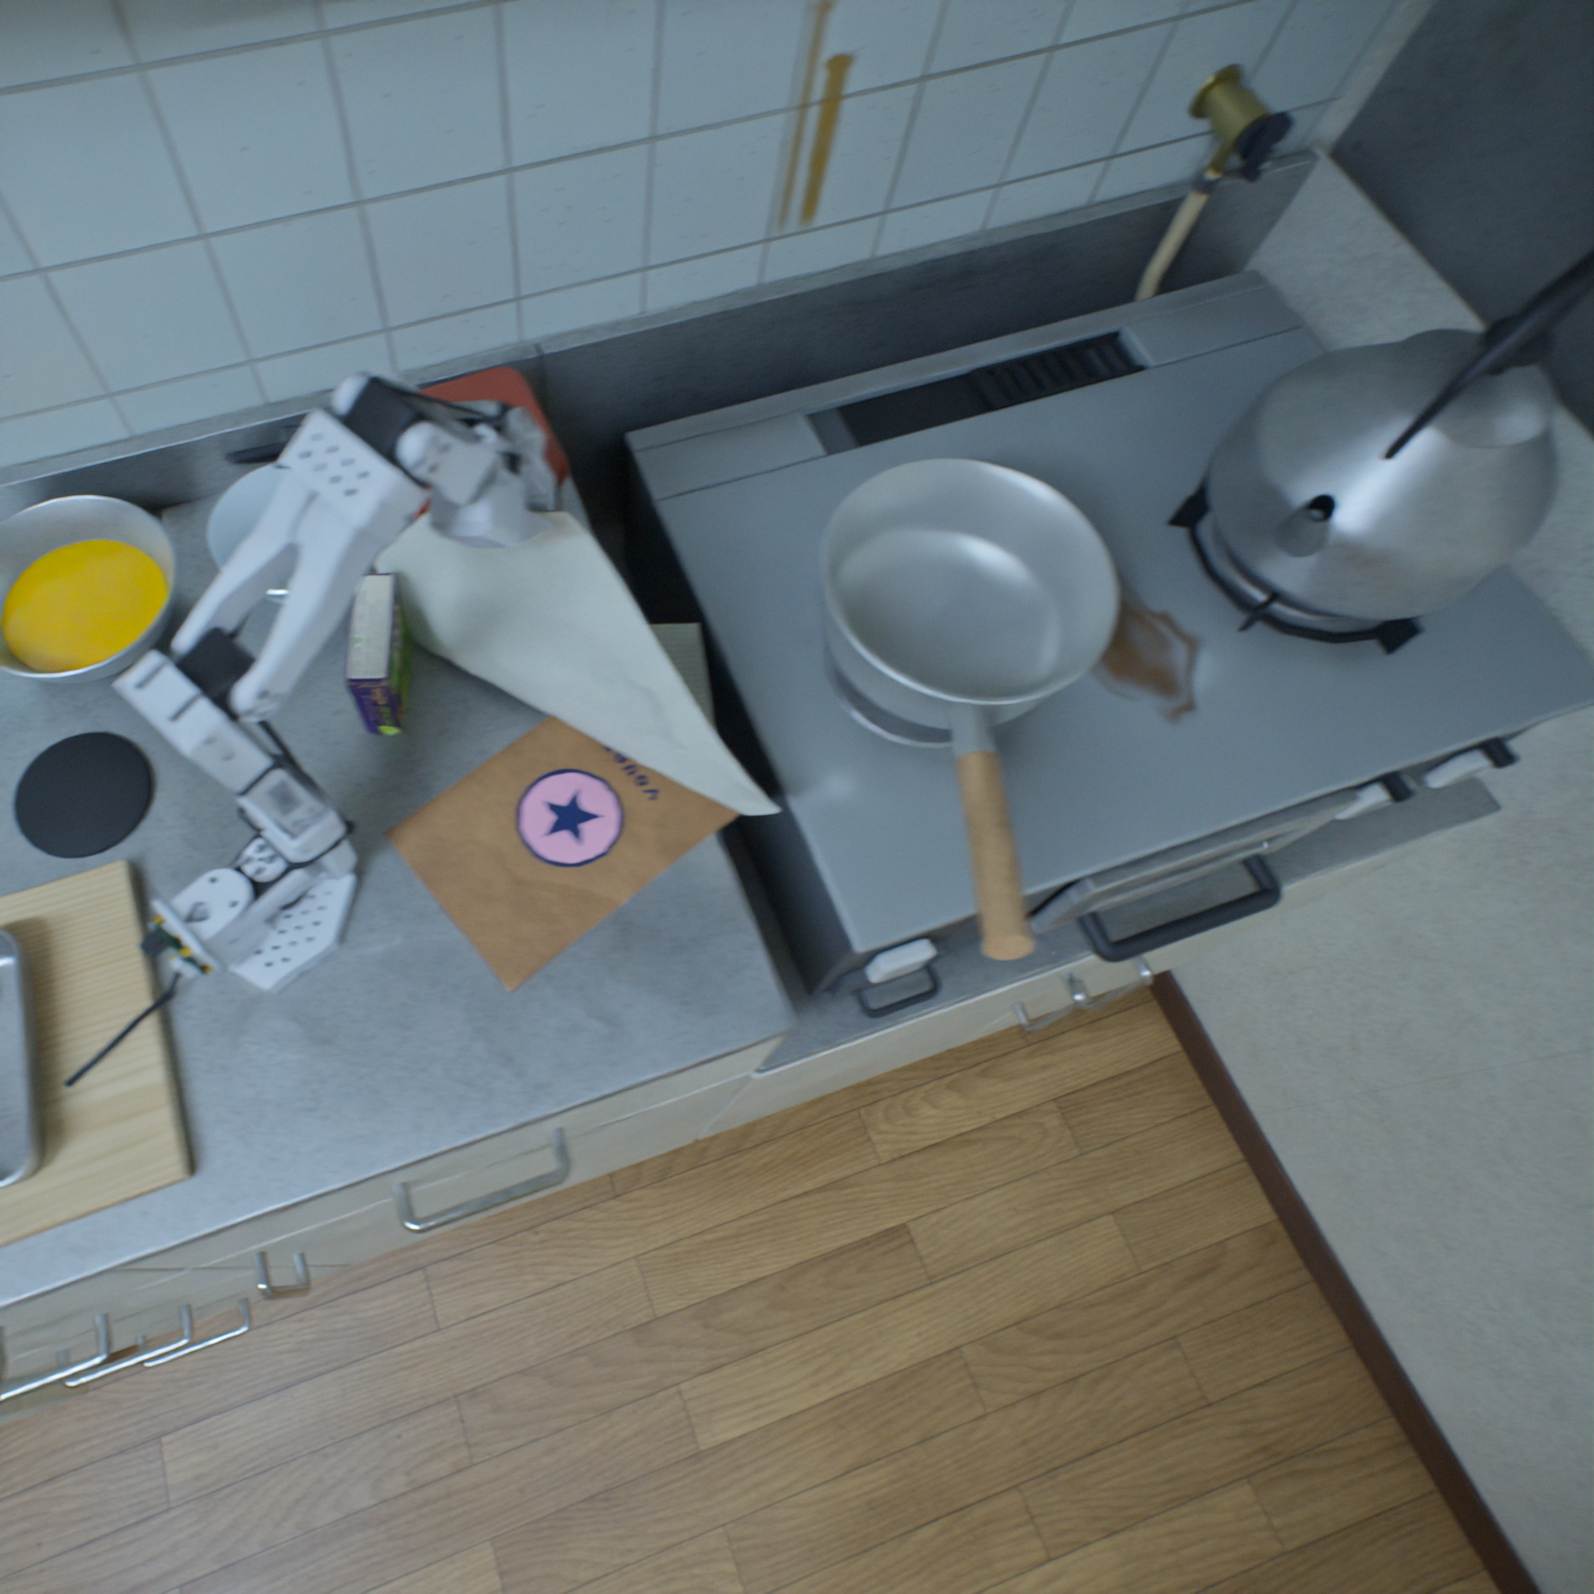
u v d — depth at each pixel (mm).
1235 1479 1253
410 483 451
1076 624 694
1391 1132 1154
